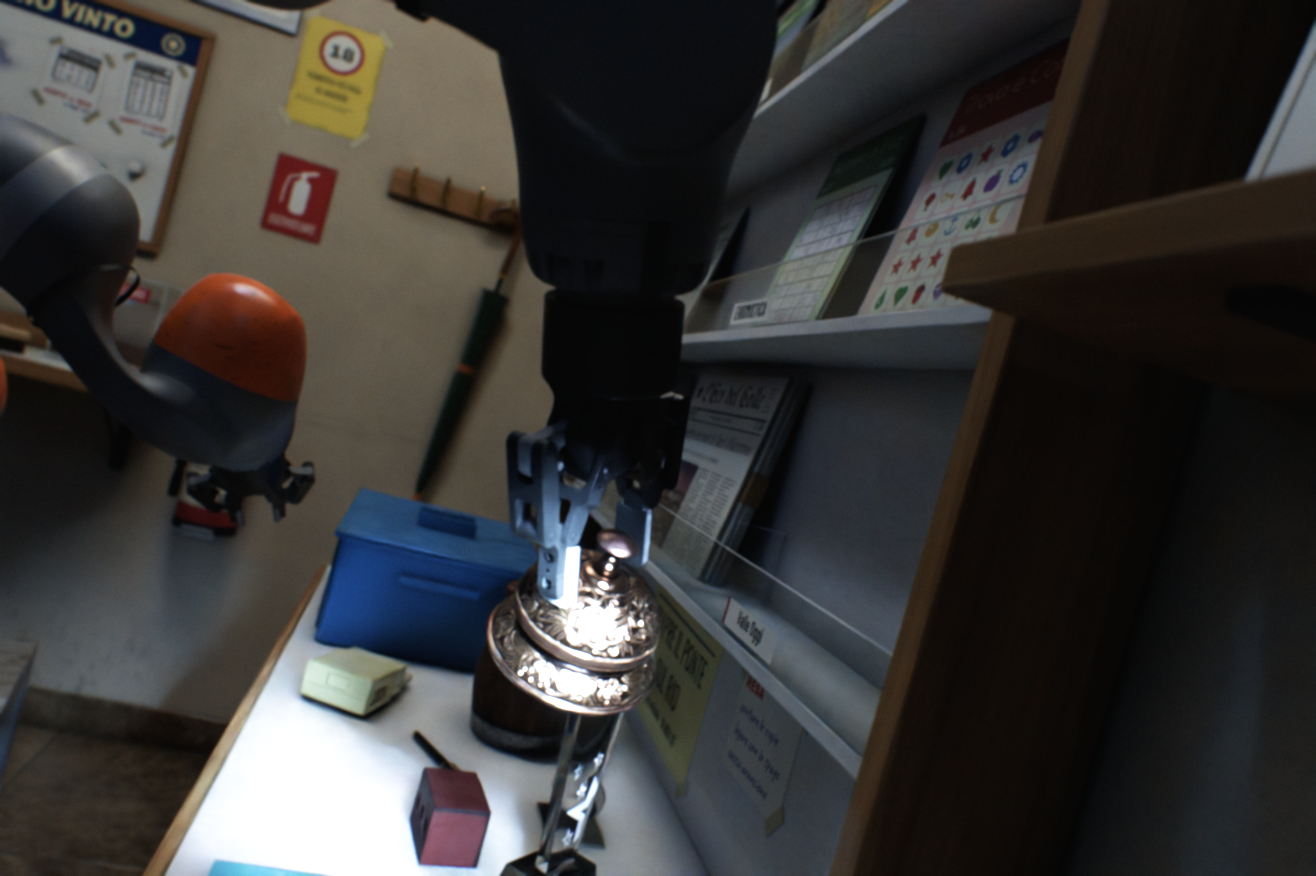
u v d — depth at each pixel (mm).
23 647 1277
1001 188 647
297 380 853
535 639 517
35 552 2329
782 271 1020
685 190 424
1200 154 473
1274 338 332
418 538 1304
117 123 2271
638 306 452
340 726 983
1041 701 481
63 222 747
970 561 464
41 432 2308
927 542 481
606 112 370
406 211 2452
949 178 734
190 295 806
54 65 2230
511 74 412
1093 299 347
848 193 941
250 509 2433
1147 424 480
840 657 749
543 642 514
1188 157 471
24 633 2340
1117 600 486
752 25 369
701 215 437
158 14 2266
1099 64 455
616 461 505
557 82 364
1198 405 496
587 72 360
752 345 914
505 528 1605
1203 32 467
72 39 2234
